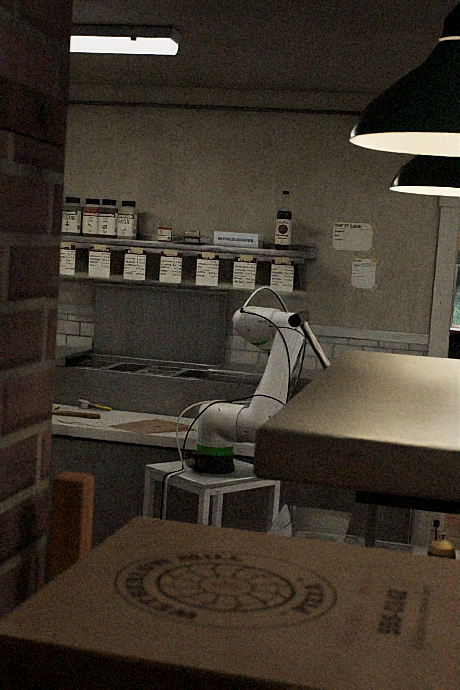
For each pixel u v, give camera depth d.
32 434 1.101
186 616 0.714
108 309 5.262
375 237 4.988
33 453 1.109
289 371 3.575
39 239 1.073
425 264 4.947
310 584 0.800
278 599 0.761
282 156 5.052
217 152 5.122
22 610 0.704
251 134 5.076
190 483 3.498
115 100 5.214
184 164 5.165
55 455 4.489
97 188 5.277
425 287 4.957
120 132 5.223
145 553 0.850
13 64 0.974
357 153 4.971
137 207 5.239
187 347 5.193
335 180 5.006
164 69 4.644
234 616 0.720
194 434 4.425
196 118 5.130
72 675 0.645
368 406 1.307
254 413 3.550
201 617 0.714
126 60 4.476
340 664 0.649
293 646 0.673
